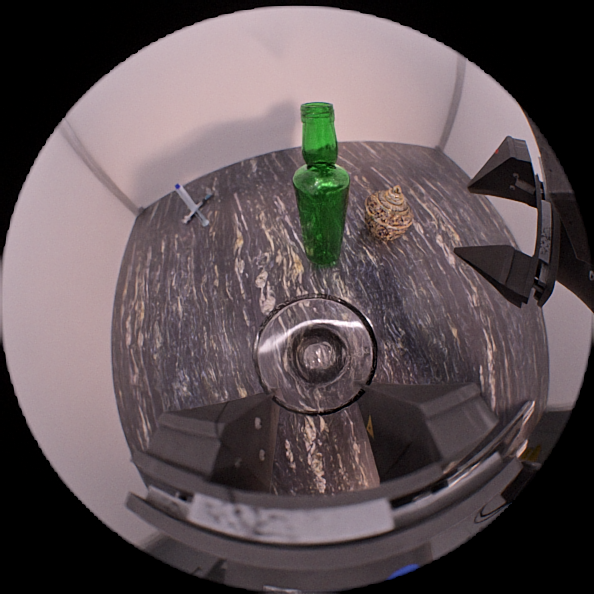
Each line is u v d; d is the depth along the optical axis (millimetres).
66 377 128
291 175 377
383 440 62
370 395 87
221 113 269
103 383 234
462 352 215
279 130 366
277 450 209
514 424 105
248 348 263
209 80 159
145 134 221
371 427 80
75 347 181
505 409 149
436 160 375
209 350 268
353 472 182
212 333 276
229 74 160
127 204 386
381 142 415
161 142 274
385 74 165
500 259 61
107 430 178
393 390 69
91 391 187
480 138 192
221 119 287
